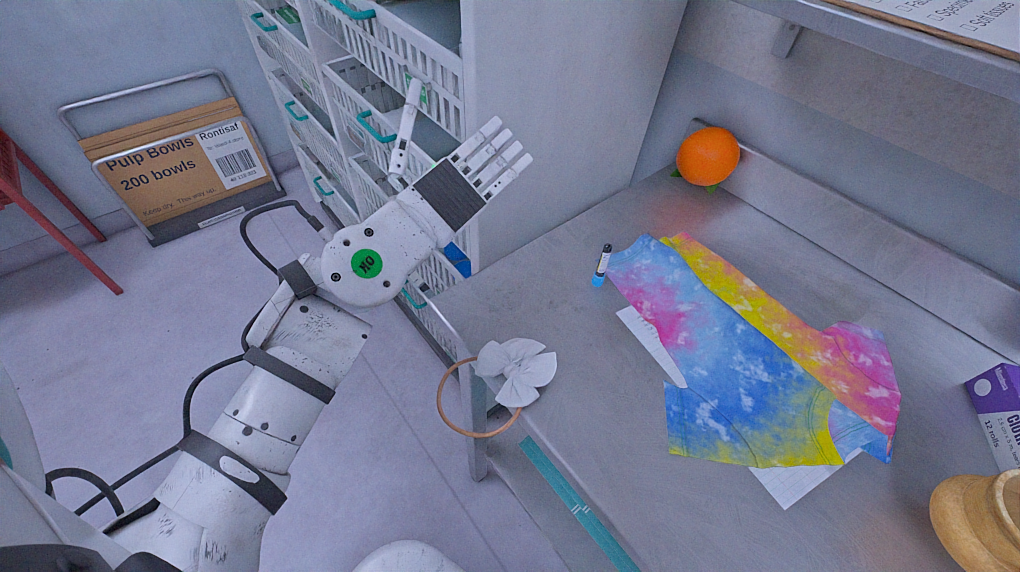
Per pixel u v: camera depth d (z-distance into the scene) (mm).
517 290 655
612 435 520
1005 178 531
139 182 1827
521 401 529
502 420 1457
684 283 642
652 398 551
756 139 743
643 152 945
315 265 421
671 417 533
